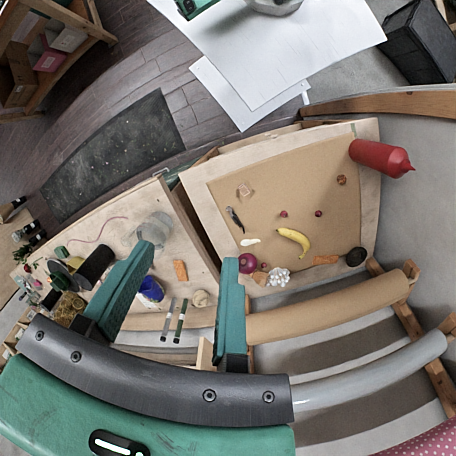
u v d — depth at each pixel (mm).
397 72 818
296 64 337
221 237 644
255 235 638
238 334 77
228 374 51
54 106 953
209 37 301
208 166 510
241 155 492
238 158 497
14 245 1258
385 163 317
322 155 482
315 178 522
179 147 1286
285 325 452
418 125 288
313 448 254
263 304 810
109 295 76
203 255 724
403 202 465
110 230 634
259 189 547
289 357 557
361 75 911
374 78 902
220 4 243
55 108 966
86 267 538
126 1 558
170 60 921
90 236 653
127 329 877
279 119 1176
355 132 435
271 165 506
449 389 162
